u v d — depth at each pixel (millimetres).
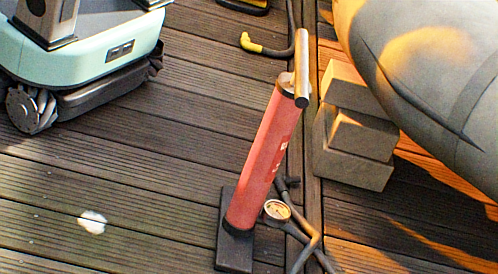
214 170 2479
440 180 2747
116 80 2458
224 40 2967
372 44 2224
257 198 2211
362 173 2572
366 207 2561
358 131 2499
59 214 2197
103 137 2451
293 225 2410
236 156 2550
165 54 2818
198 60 2840
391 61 2149
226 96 2745
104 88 2430
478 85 1997
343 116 2497
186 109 2641
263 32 3072
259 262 2272
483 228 2635
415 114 2114
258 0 3130
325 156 2541
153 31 2467
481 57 2018
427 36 2092
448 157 2094
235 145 2585
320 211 2482
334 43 3155
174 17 2981
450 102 2034
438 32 2083
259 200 2219
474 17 2086
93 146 2409
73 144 2392
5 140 2330
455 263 2485
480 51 2025
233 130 2632
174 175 2417
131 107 2575
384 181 2586
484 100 1986
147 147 2469
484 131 1985
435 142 2105
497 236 2626
